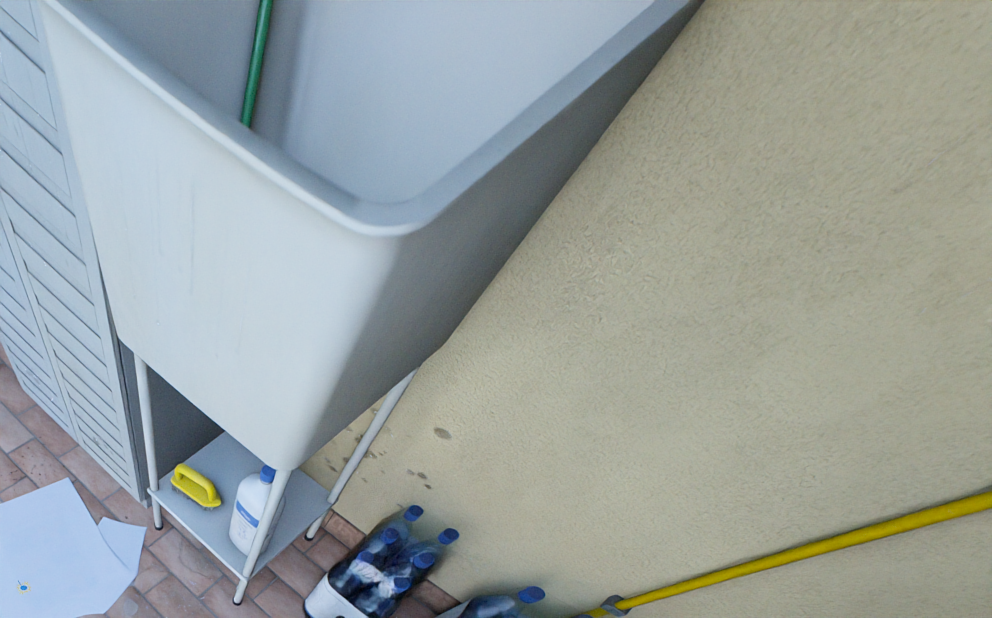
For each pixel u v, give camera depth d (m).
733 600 0.692
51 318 0.868
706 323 0.547
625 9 0.464
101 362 0.819
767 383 0.548
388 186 0.623
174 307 0.507
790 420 0.556
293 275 0.366
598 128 0.461
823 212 0.479
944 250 0.463
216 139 0.342
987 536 0.544
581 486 0.710
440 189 0.311
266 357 0.442
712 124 0.487
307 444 0.513
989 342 0.477
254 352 0.450
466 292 0.535
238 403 0.525
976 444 0.511
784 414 0.555
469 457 0.795
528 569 0.857
